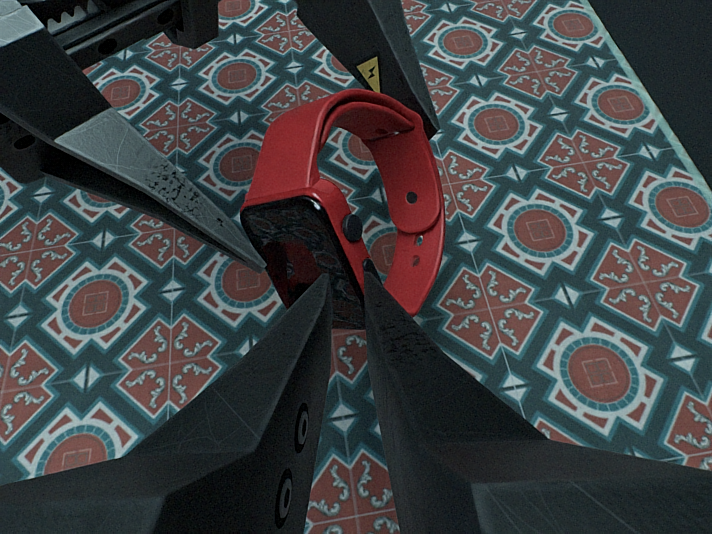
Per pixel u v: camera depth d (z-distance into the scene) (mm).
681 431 209
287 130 129
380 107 146
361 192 280
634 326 233
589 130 295
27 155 143
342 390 225
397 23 157
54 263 266
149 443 62
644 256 251
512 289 246
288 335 86
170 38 172
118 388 230
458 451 54
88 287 258
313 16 186
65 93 116
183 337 241
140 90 331
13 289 260
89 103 120
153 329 244
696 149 274
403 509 80
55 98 115
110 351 240
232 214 277
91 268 264
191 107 321
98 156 121
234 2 375
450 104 311
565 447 54
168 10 151
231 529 54
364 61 172
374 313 93
